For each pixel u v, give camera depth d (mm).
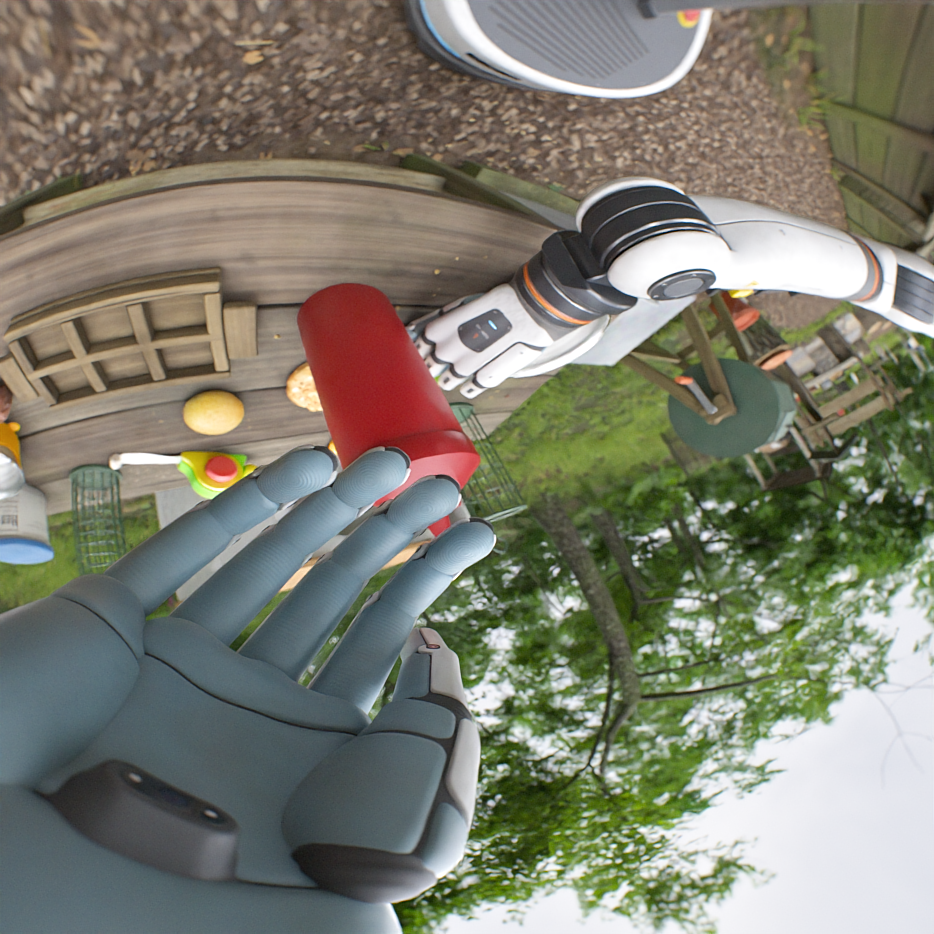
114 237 91
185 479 416
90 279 107
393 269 223
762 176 501
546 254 154
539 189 605
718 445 1181
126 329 160
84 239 75
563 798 3716
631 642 8653
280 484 70
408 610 97
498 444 3137
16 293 65
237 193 111
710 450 1216
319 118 301
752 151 366
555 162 580
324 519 89
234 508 73
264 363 275
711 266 108
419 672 76
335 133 366
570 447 4117
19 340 90
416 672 76
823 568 11115
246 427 362
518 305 206
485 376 253
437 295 268
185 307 172
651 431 4848
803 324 2271
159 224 103
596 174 633
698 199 104
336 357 196
